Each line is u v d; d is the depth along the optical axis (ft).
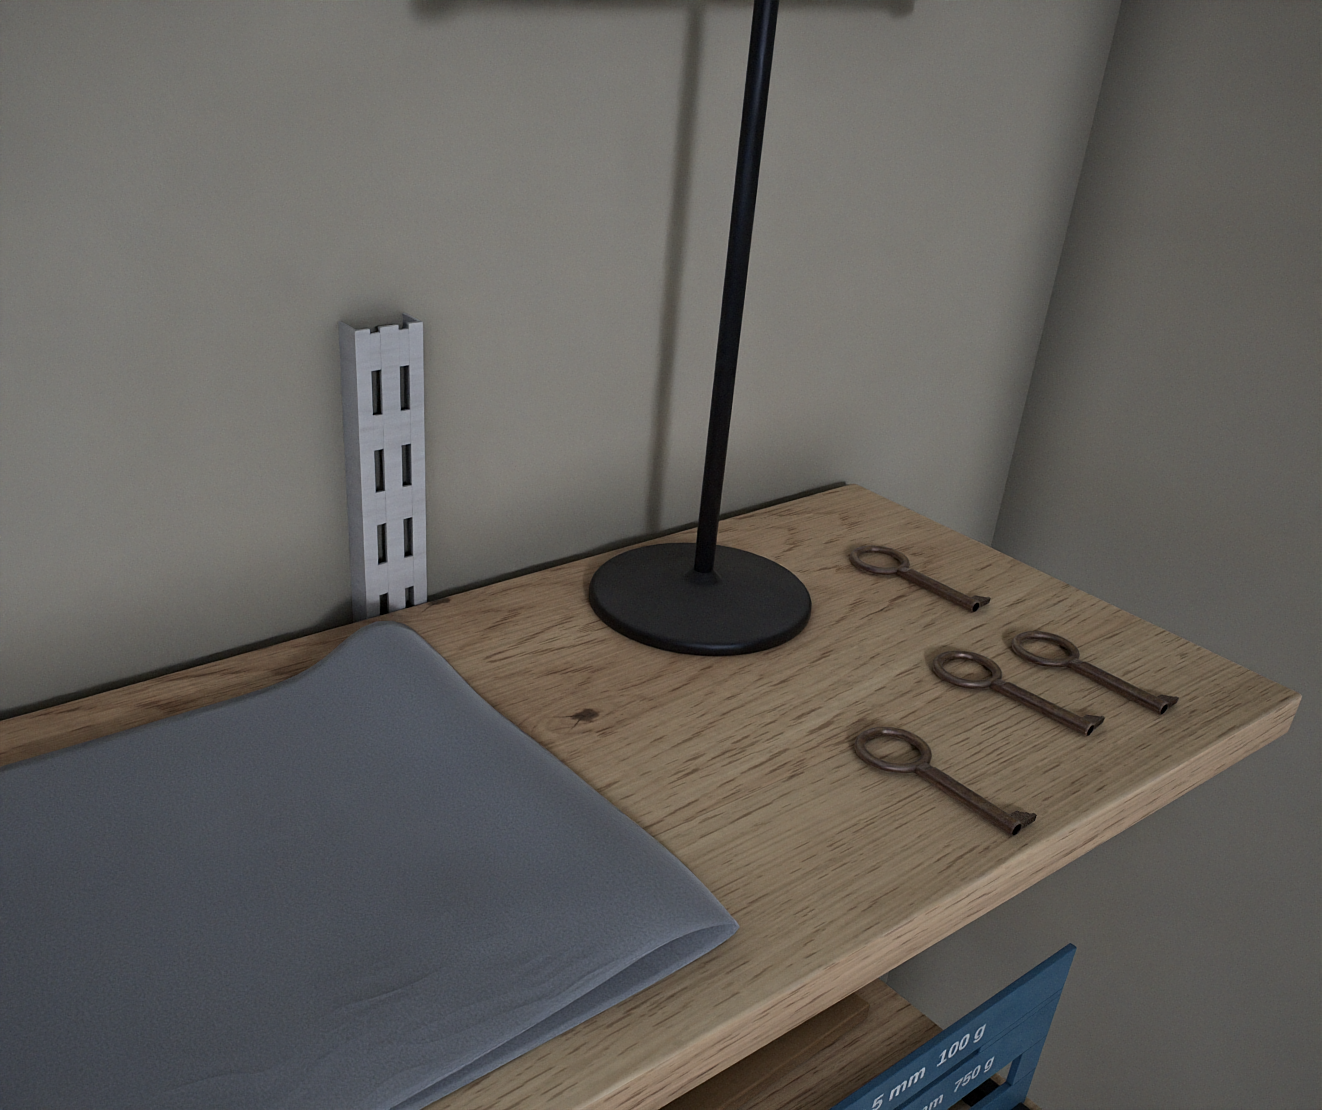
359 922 1.136
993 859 1.304
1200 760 1.509
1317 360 2.002
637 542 1.954
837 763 1.433
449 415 1.635
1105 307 2.257
